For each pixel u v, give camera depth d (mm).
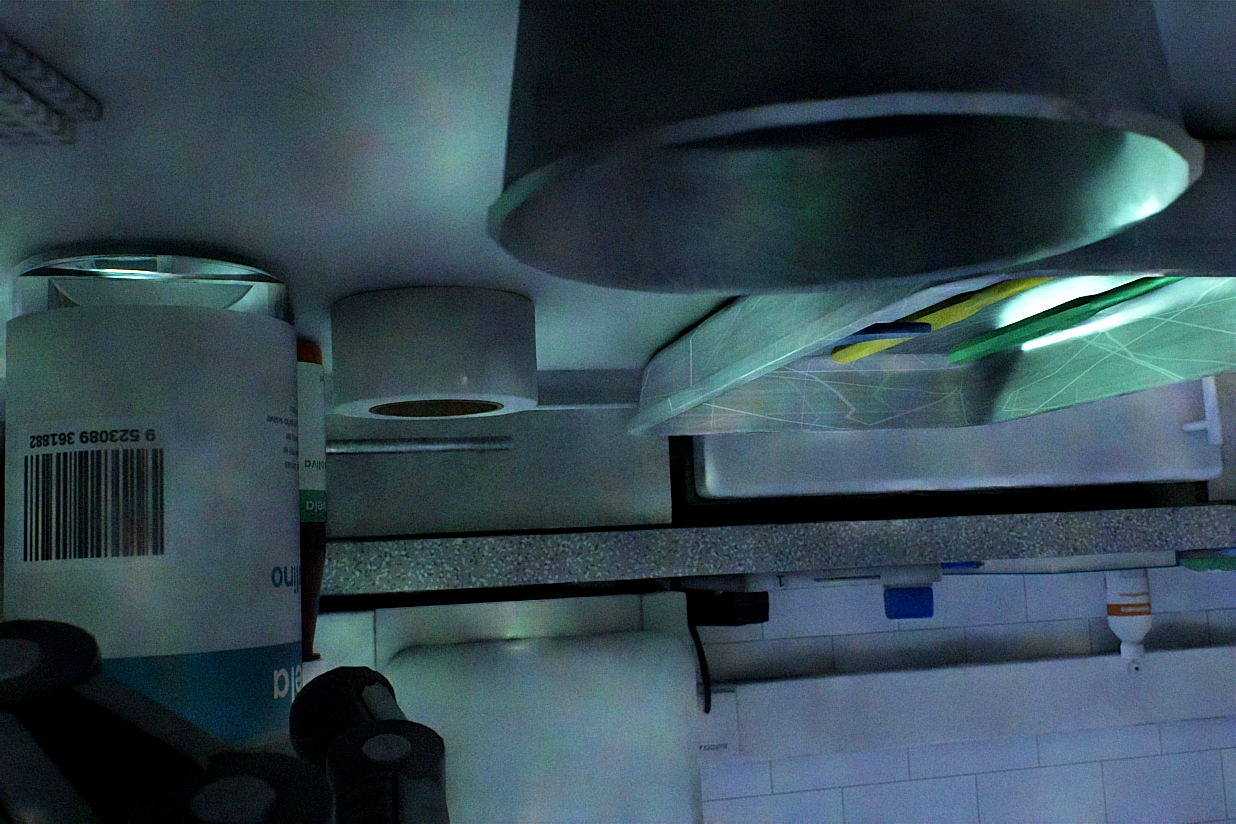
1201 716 1825
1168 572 1891
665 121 90
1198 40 169
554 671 1030
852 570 1219
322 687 192
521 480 1080
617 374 442
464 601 1140
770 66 88
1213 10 159
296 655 256
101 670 125
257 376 250
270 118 181
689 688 1059
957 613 1795
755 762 1693
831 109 86
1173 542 1189
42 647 125
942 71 87
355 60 162
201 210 225
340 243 252
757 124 87
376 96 175
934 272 141
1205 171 202
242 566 242
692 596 1560
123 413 235
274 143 192
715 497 1094
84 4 142
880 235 143
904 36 87
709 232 143
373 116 182
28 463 238
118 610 230
